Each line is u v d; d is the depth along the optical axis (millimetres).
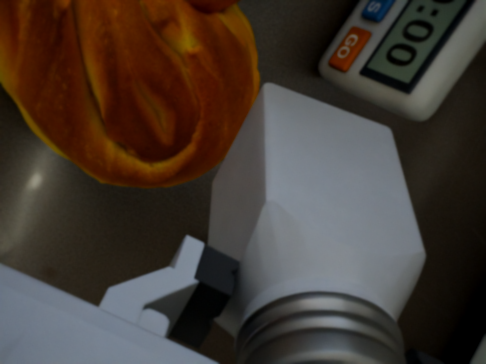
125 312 133
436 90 295
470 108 396
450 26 295
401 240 175
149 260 343
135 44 256
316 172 182
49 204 313
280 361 144
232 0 276
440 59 294
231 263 165
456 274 432
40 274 322
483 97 397
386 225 177
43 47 248
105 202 324
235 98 283
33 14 244
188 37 266
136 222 333
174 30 263
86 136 270
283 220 164
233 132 292
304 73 346
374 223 176
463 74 386
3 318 109
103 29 253
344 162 191
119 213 328
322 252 162
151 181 286
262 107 199
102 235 328
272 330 152
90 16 253
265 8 327
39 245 317
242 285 169
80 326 114
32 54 249
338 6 342
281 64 339
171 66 264
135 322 132
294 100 206
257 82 302
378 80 307
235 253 176
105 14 253
